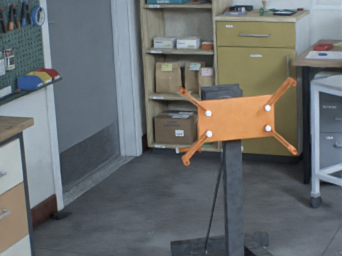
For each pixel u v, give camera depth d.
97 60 5.678
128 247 4.546
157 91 5.988
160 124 5.986
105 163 5.868
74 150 5.473
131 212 5.025
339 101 5.108
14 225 3.450
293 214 4.860
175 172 5.667
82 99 5.529
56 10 5.173
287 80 3.599
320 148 5.228
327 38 5.703
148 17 5.865
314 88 4.737
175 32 6.084
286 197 5.121
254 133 3.653
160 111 6.137
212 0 5.572
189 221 4.847
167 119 5.961
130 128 5.994
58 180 5.069
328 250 4.367
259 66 5.574
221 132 3.630
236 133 3.641
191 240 4.197
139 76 6.006
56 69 5.217
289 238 4.542
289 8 5.746
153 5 5.744
